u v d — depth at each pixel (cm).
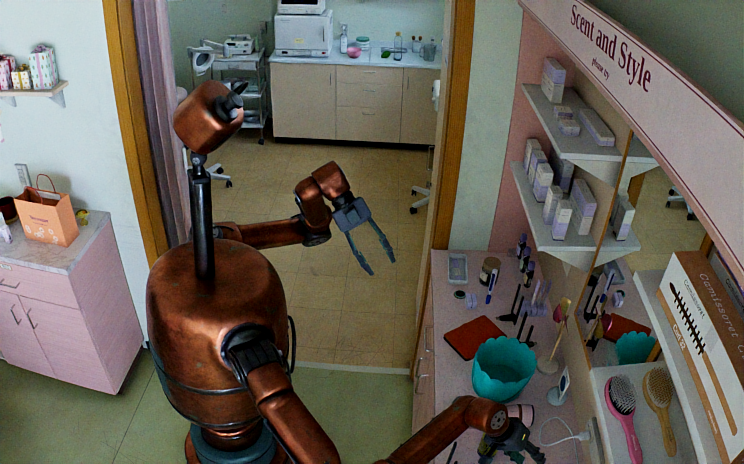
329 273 327.9
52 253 201.1
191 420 135.5
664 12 102.9
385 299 305.0
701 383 52.9
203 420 133.5
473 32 170.7
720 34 78.5
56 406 227.8
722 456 41.9
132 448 210.8
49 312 208.2
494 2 164.9
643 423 75.4
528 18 163.4
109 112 206.0
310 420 106.6
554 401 135.8
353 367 259.3
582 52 101.4
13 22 194.0
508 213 197.3
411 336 277.2
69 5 187.4
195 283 129.4
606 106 139.1
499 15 166.5
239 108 108.5
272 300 128.6
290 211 389.9
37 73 191.4
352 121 461.8
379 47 471.3
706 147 52.6
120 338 238.4
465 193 198.3
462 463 123.0
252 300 125.8
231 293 127.0
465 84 178.2
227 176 418.7
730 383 45.8
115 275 235.3
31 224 204.8
